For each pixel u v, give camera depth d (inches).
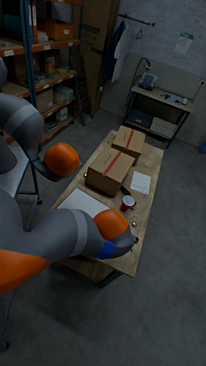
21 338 45.24
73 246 15.79
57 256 14.49
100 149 58.46
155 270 65.27
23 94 66.19
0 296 50.27
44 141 96.41
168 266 67.40
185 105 107.61
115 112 146.08
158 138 136.01
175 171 111.08
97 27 98.13
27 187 78.47
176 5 90.50
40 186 80.42
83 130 120.65
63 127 111.21
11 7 55.21
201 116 123.01
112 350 47.50
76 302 53.27
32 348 44.39
